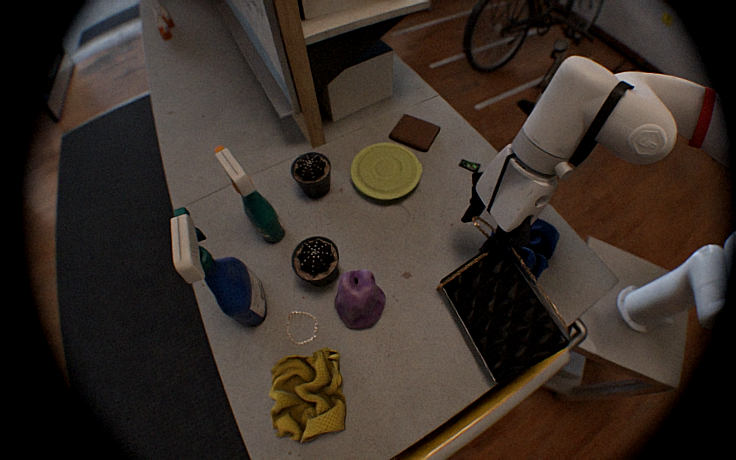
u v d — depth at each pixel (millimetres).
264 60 812
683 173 1874
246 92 945
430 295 618
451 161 794
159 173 1901
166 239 1659
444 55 2498
